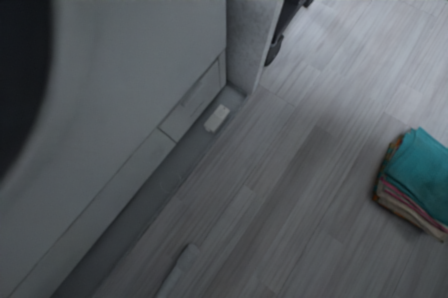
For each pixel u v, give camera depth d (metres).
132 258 0.309
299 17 0.427
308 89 0.380
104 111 0.143
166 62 0.168
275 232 0.314
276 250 0.307
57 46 0.067
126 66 0.135
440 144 0.343
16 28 0.054
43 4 0.057
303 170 0.339
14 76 0.060
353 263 0.300
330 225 0.315
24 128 0.073
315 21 0.423
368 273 0.297
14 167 0.080
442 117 0.360
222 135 0.359
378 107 0.367
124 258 0.301
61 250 0.215
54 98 0.076
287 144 0.352
